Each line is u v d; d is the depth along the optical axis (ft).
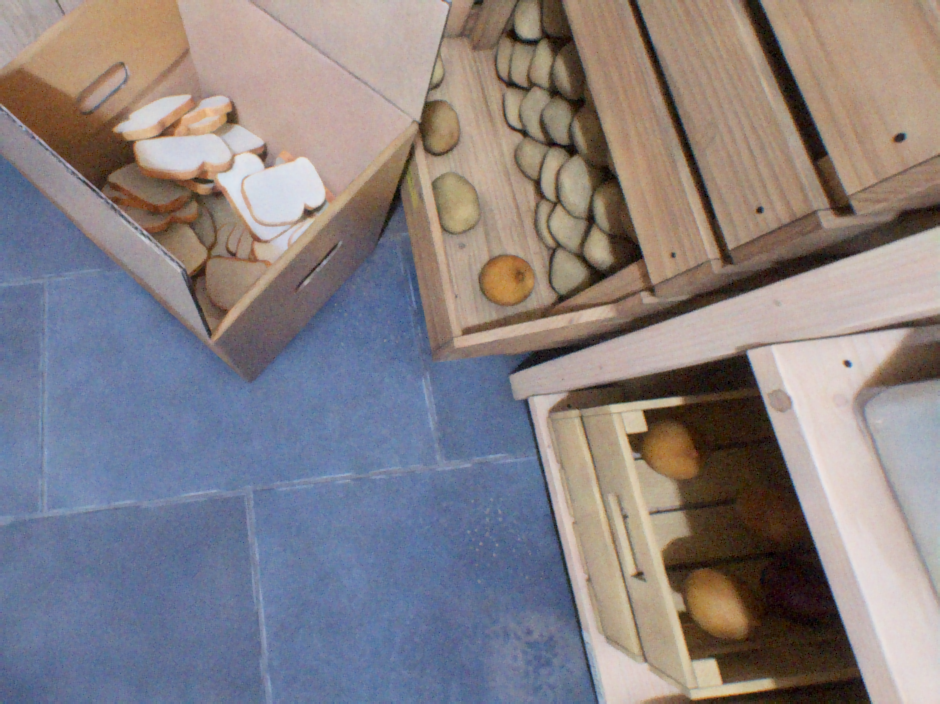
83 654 2.339
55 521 2.489
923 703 0.955
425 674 2.293
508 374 2.633
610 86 1.533
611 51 1.510
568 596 2.363
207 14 2.123
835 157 0.947
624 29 1.447
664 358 1.507
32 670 2.326
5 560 2.448
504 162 2.400
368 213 2.048
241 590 2.395
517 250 2.285
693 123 1.252
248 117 2.624
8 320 2.758
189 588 2.402
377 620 2.352
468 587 2.381
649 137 1.402
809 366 1.120
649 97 1.384
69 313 2.762
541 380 2.279
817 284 1.049
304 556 2.428
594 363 1.861
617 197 1.758
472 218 2.192
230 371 2.664
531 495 2.480
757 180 1.105
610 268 1.860
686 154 1.325
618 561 1.891
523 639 2.321
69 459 2.563
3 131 1.320
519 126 2.332
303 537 2.450
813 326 1.067
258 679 2.300
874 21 0.863
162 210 2.408
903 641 0.981
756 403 2.247
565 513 2.181
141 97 2.466
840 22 0.913
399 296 2.753
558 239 2.113
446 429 2.567
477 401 2.601
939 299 0.856
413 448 2.547
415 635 2.333
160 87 2.522
